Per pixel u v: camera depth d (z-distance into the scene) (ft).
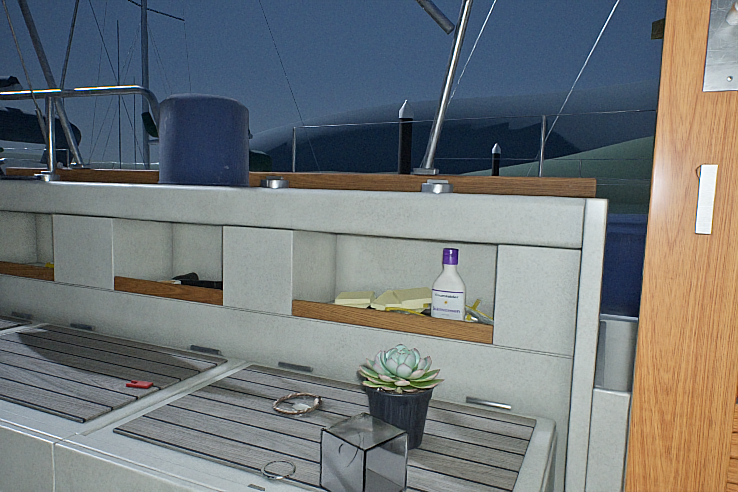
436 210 3.211
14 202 4.825
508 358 3.108
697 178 1.807
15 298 4.935
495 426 2.844
